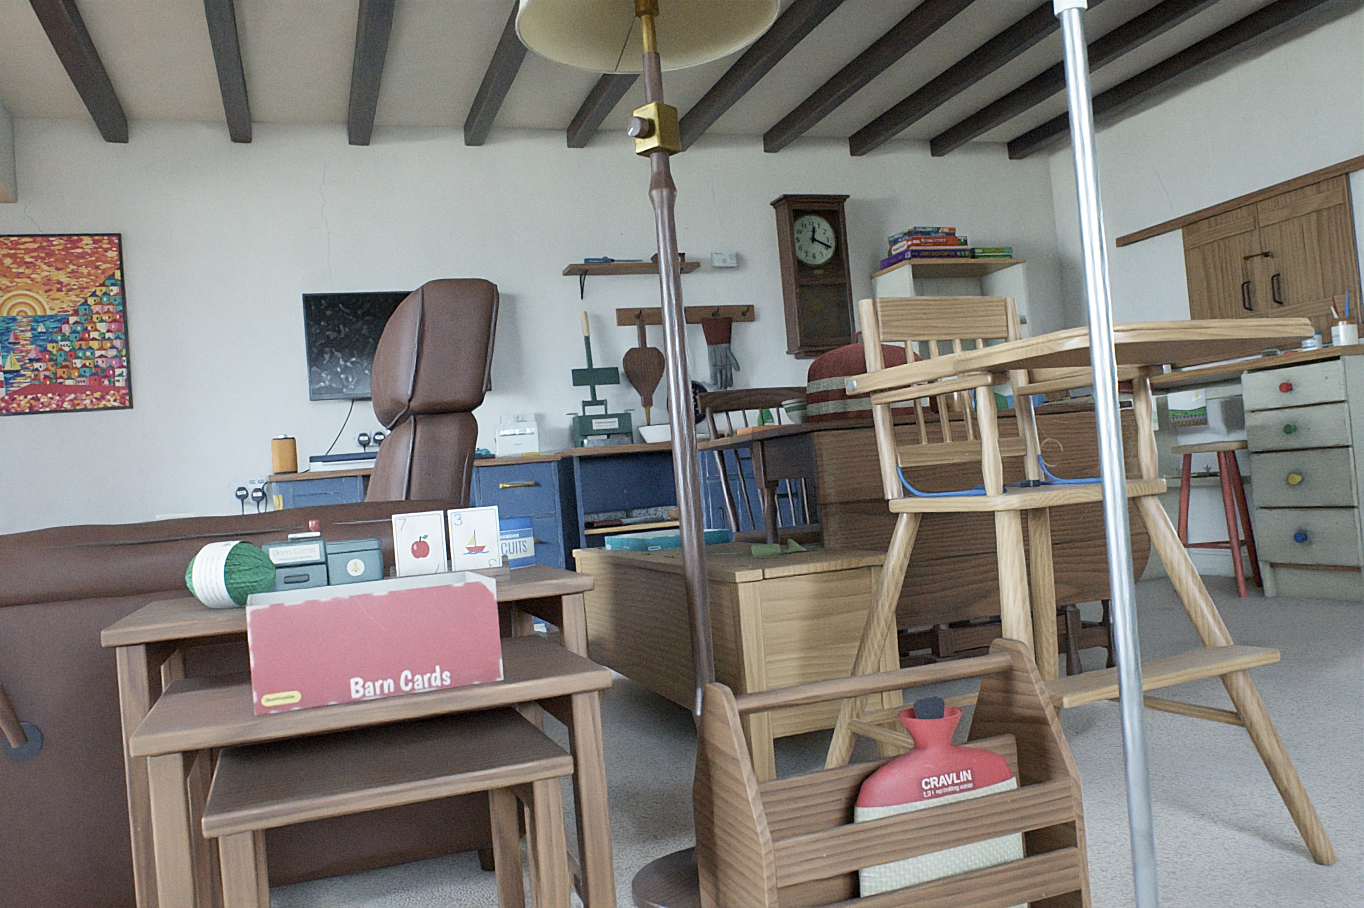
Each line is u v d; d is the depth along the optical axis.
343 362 4.315
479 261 4.634
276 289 4.355
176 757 0.982
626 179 4.873
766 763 2.005
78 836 1.551
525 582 1.324
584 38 1.844
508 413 4.641
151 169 4.223
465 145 4.640
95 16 3.330
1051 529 2.691
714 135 5.027
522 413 4.661
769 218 5.097
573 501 4.432
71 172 4.128
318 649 1.038
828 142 5.223
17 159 4.068
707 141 5.014
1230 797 1.843
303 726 1.010
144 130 4.222
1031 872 1.134
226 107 3.942
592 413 4.763
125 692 1.180
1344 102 4.038
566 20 1.817
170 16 3.380
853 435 2.521
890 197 5.321
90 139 4.156
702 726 1.172
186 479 4.208
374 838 1.686
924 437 1.784
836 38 4.030
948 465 2.602
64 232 4.110
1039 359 1.390
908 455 1.764
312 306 4.287
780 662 2.031
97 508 4.099
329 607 1.044
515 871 1.328
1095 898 1.481
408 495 1.931
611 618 2.899
